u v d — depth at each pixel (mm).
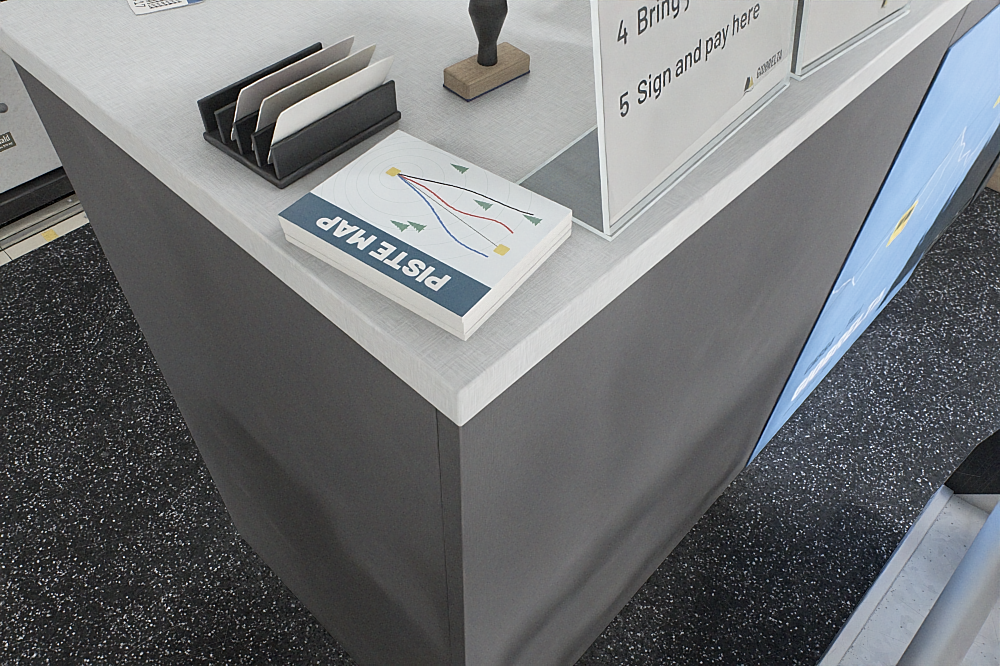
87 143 594
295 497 767
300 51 508
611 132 401
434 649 704
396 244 402
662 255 464
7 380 1394
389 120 500
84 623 1115
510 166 479
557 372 451
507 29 590
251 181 463
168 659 1085
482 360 377
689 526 1204
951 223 1727
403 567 623
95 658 1083
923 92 773
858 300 1218
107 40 566
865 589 1175
